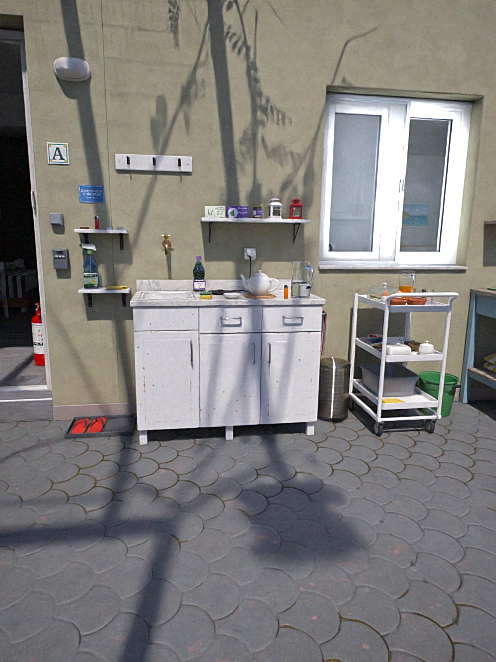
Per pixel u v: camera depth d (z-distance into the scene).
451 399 3.141
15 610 1.492
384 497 2.171
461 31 2.930
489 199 3.192
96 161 2.748
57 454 2.553
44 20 2.560
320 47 2.817
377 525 1.959
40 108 2.645
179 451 2.616
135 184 2.809
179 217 2.889
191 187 2.864
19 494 2.158
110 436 2.793
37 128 2.663
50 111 2.656
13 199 7.369
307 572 1.679
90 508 2.053
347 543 1.841
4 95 5.272
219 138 2.831
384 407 2.760
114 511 2.034
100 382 3.023
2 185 7.303
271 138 2.880
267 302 2.582
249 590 1.589
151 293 2.874
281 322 2.631
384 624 1.457
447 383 3.075
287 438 2.795
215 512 2.036
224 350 2.610
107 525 1.935
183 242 2.924
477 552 1.797
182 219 2.895
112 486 2.235
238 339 2.611
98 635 1.403
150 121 2.750
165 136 2.780
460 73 2.984
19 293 6.208
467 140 3.210
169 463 2.468
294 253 3.052
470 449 2.680
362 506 2.096
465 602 1.549
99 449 2.619
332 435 2.846
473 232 3.223
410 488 2.252
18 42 2.721
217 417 2.686
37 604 1.517
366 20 2.827
